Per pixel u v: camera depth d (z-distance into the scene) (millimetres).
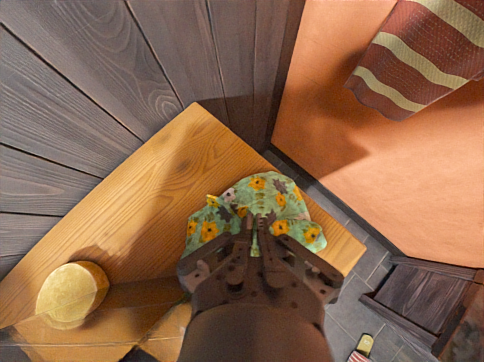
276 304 85
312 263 110
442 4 177
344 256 232
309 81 537
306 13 390
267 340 50
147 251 265
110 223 286
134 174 311
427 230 586
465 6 164
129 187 304
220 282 100
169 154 316
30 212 250
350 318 820
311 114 640
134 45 205
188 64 284
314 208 257
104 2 154
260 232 149
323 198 1026
